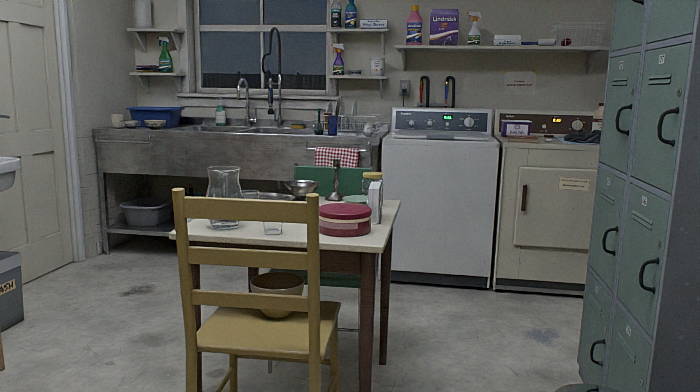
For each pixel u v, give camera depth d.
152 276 3.520
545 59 3.804
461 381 2.319
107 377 2.297
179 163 3.696
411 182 3.298
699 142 1.468
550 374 2.391
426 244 3.353
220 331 1.723
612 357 1.942
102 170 3.799
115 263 3.762
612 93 2.092
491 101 3.914
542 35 3.779
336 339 1.978
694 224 1.508
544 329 2.844
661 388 1.605
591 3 3.692
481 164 3.211
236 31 4.225
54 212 3.581
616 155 2.008
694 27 1.431
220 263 1.526
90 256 3.858
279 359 2.023
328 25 4.101
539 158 3.153
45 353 2.490
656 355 1.590
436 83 3.953
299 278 1.897
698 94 1.447
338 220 1.745
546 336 2.761
